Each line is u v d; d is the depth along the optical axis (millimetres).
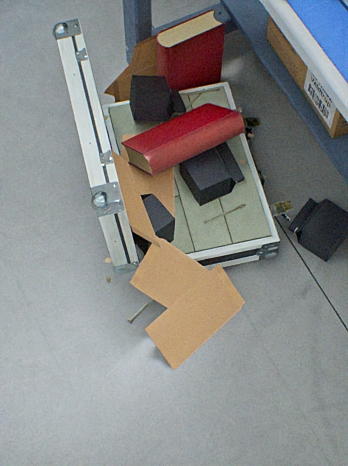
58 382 1983
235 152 2147
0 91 2339
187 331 2004
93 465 1901
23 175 2224
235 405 1962
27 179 2219
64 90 2341
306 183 2218
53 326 2043
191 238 2049
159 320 1972
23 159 2245
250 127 2246
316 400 1968
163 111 2108
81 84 1855
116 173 1756
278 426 1941
